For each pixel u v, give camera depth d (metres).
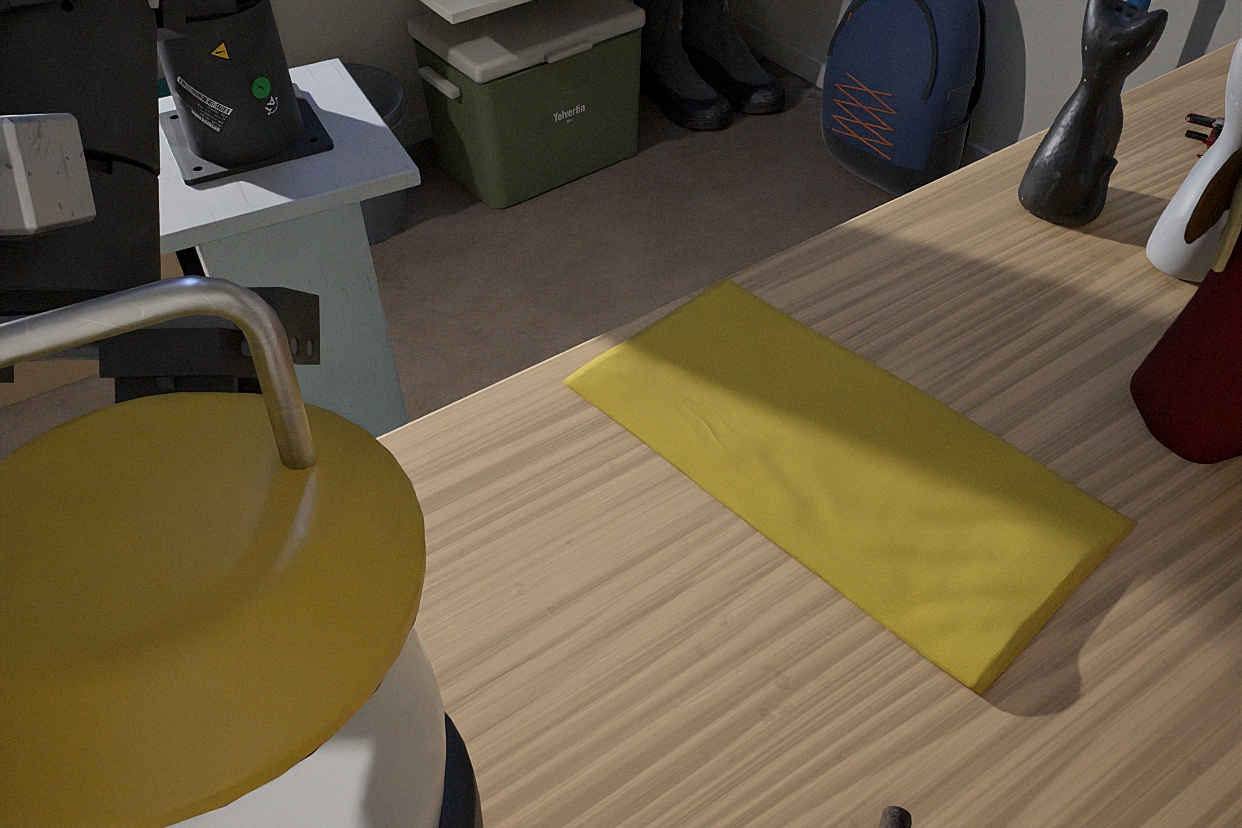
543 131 2.087
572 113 2.105
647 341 0.508
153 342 0.291
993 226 0.575
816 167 2.232
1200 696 0.374
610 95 2.139
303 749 0.183
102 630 0.178
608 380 0.489
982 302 0.529
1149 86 0.678
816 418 0.470
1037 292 0.534
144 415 0.215
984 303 0.529
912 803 0.348
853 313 0.526
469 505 0.442
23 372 1.743
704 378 0.490
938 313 0.524
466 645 0.394
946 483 0.442
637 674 0.384
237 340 0.298
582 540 0.428
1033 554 0.414
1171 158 0.618
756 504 0.436
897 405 0.474
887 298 0.533
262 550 0.190
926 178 2.054
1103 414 0.472
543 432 0.471
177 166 0.663
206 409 0.216
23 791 0.172
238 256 0.675
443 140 2.179
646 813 0.347
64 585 0.184
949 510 0.432
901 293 0.536
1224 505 0.434
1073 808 0.346
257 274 0.689
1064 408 0.475
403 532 0.208
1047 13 1.928
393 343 1.857
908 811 0.346
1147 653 0.386
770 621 0.399
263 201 0.634
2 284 0.287
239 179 0.651
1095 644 0.389
